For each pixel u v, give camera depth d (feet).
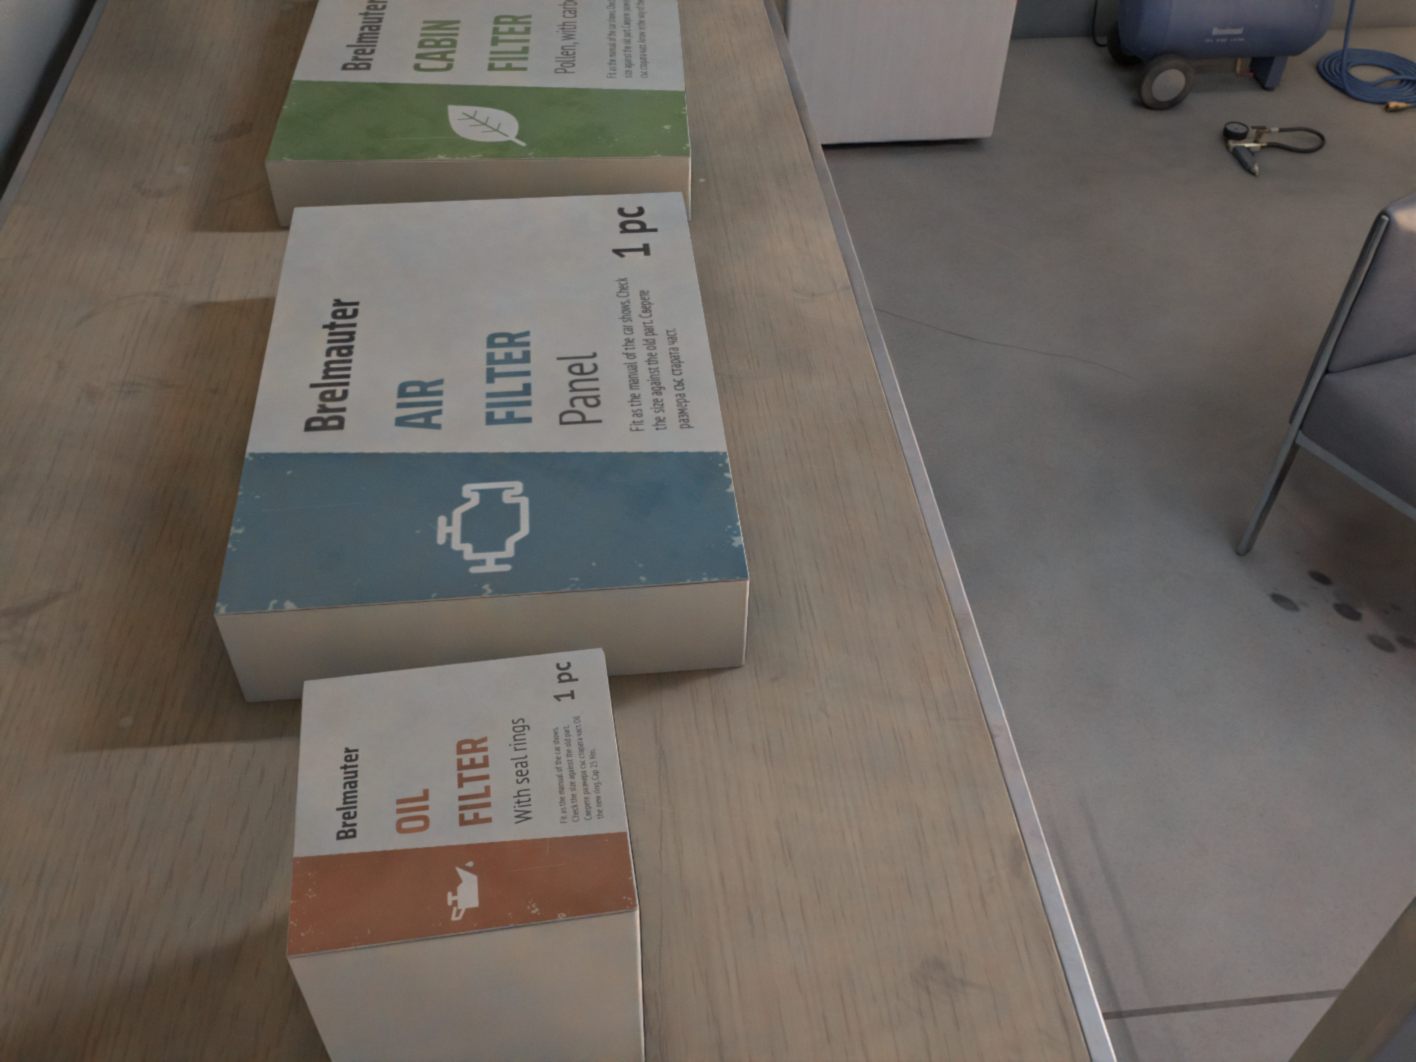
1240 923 6.385
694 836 1.465
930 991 1.346
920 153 11.320
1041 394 9.119
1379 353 6.952
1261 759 7.050
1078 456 8.686
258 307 2.118
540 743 1.129
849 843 1.463
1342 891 6.515
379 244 1.970
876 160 11.225
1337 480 8.572
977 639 1.674
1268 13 11.493
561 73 2.419
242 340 2.059
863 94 10.837
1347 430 7.077
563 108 2.330
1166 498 8.427
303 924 1.009
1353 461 7.140
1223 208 10.813
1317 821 6.790
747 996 1.338
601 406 1.724
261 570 1.513
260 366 2.016
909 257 10.235
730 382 2.012
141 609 1.676
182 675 1.605
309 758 1.113
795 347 2.075
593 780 1.104
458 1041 1.130
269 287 2.156
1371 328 6.813
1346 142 11.597
